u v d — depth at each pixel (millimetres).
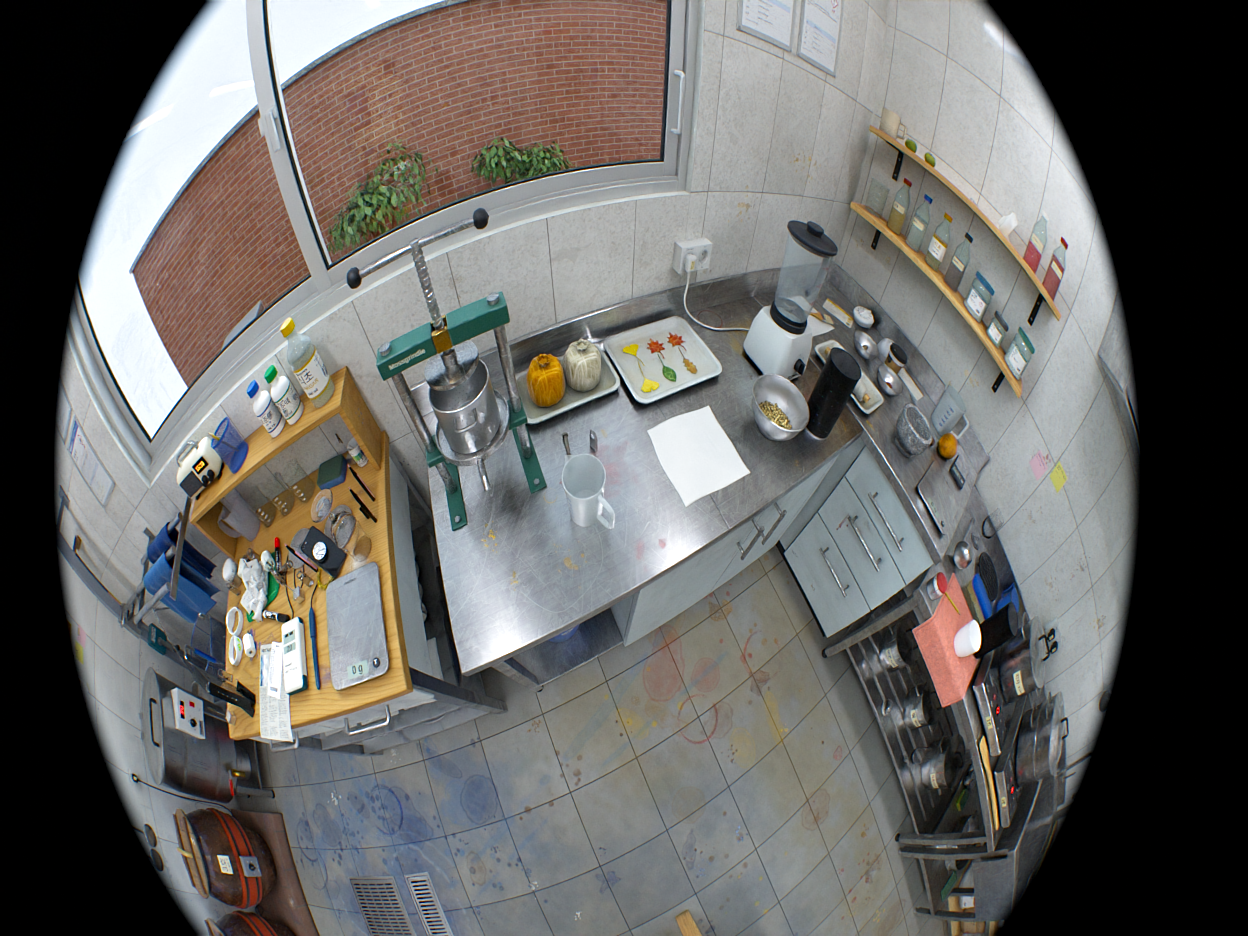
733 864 907
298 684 491
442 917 768
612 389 886
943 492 710
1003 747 334
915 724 864
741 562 1271
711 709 1249
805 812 966
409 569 798
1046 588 377
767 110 659
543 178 669
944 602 679
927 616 690
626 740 1208
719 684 1297
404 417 881
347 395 666
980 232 475
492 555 696
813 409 799
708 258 935
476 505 754
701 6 425
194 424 462
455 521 722
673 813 1050
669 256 926
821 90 616
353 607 600
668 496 757
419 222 604
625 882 911
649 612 1031
